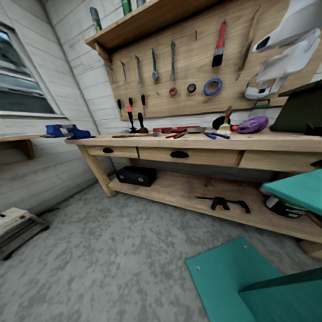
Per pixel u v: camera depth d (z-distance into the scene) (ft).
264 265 1.698
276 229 1.816
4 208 2.460
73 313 1.371
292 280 0.837
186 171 3.922
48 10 2.579
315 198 0.377
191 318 1.288
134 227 2.501
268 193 2.434
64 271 1.787
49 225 2.687
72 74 3.311
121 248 2.080
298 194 0.402
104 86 3.181
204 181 3.219
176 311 1.342
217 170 3.413
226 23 1.639
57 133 1.853
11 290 1.605
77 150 3.773
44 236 2.409
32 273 1.785
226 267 1.700
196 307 1.363
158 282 1.600
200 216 2.695
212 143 1.176
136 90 2.839
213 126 2.576
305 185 0.453
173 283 1.581
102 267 1.811
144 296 1.475
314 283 0.658
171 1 1.592
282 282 0.911
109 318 1.320
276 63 0.961
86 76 3.210
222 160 1.419
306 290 0.705
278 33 0.839
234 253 1.874
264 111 2.191
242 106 2.225
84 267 1.824
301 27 0.752
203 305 1.375
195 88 2.232
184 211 2.879
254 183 2.969
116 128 3.975
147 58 2.351
